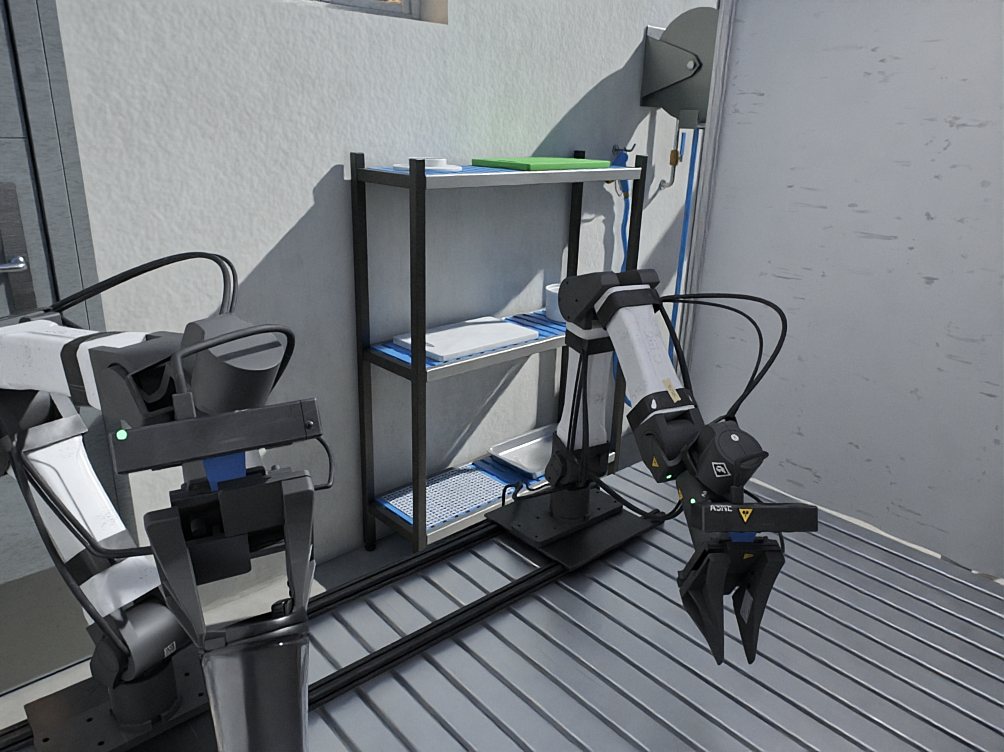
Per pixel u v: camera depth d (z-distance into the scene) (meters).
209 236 1.797
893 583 1.097
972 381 1.090
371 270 2.149
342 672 0.858
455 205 2.301
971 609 1.043
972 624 1.018
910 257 1.122
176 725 0.769
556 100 2.482
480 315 2.502
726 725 0.828
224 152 1.768
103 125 1.578
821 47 1.161
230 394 0.527
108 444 1.756
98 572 0.703
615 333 0.958
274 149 1.852
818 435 1.286
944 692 0.886
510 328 2.332
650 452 0.886
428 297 2.324
